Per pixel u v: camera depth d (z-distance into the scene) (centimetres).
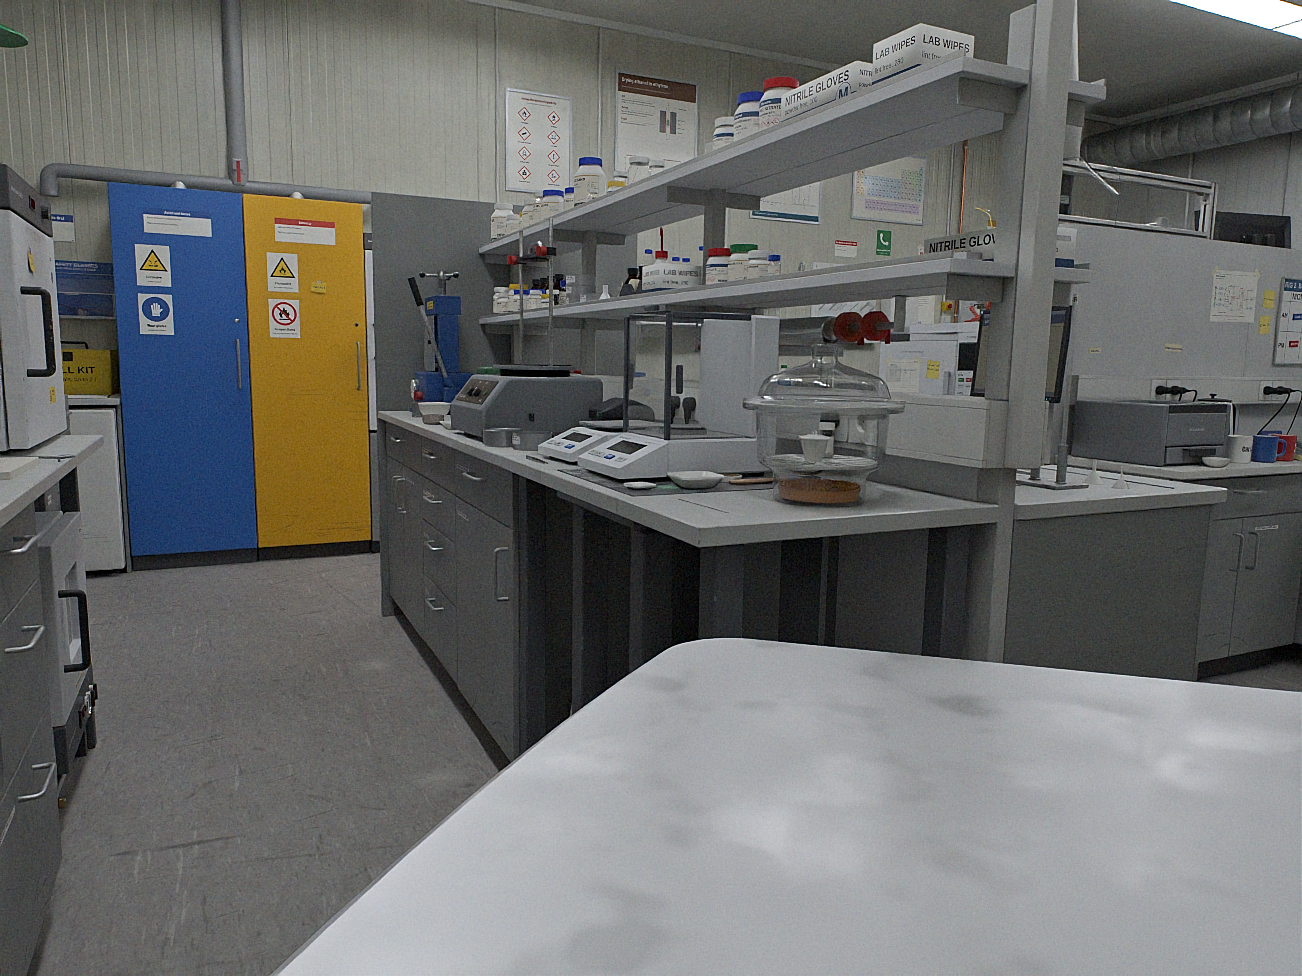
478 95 565.8
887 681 46.1
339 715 285.4
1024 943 25.3
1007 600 156.9
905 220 722.0
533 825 31.3
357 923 25.7
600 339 420.6
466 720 283.2
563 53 585.6
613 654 237.2
